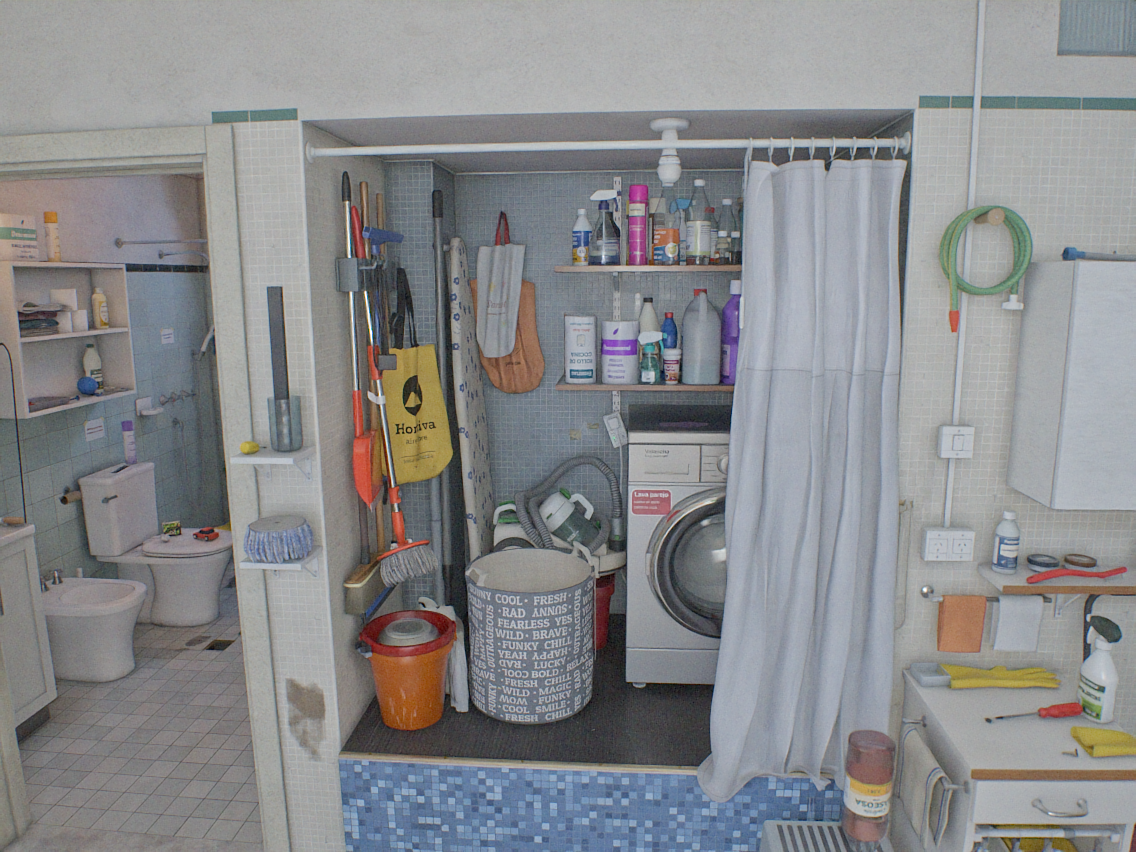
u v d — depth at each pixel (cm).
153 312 456.8
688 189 285.7
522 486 310.4
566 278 294.7
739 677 205.7
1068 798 160.6
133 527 408.6
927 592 200.1
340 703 223.3
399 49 187.7
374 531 253.6
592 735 230.7
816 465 191.6
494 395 304.7
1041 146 180.5
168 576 400.5
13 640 294.3
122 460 429.3
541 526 276.7
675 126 195.8
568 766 215.9
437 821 222.6
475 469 278.8
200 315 508.7
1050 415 173.9
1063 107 178.5
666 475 241.0
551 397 303.2
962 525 197.9
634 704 248.1
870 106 181.9
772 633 206.4
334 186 215.6
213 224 197.0
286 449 199.2
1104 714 176.3
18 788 247.4
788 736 203.8
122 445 429.2
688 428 245.0
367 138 218.6
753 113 188.6
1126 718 203.7
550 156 254.2
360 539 240.2
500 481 310.7
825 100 182.5
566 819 219.3
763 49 181.5
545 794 218.3
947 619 195.7
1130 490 170.0
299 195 195.7
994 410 192.2
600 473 307.0
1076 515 195.2
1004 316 188.0
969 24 177.0
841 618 196.9
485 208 292.4
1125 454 168.8
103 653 348.1
